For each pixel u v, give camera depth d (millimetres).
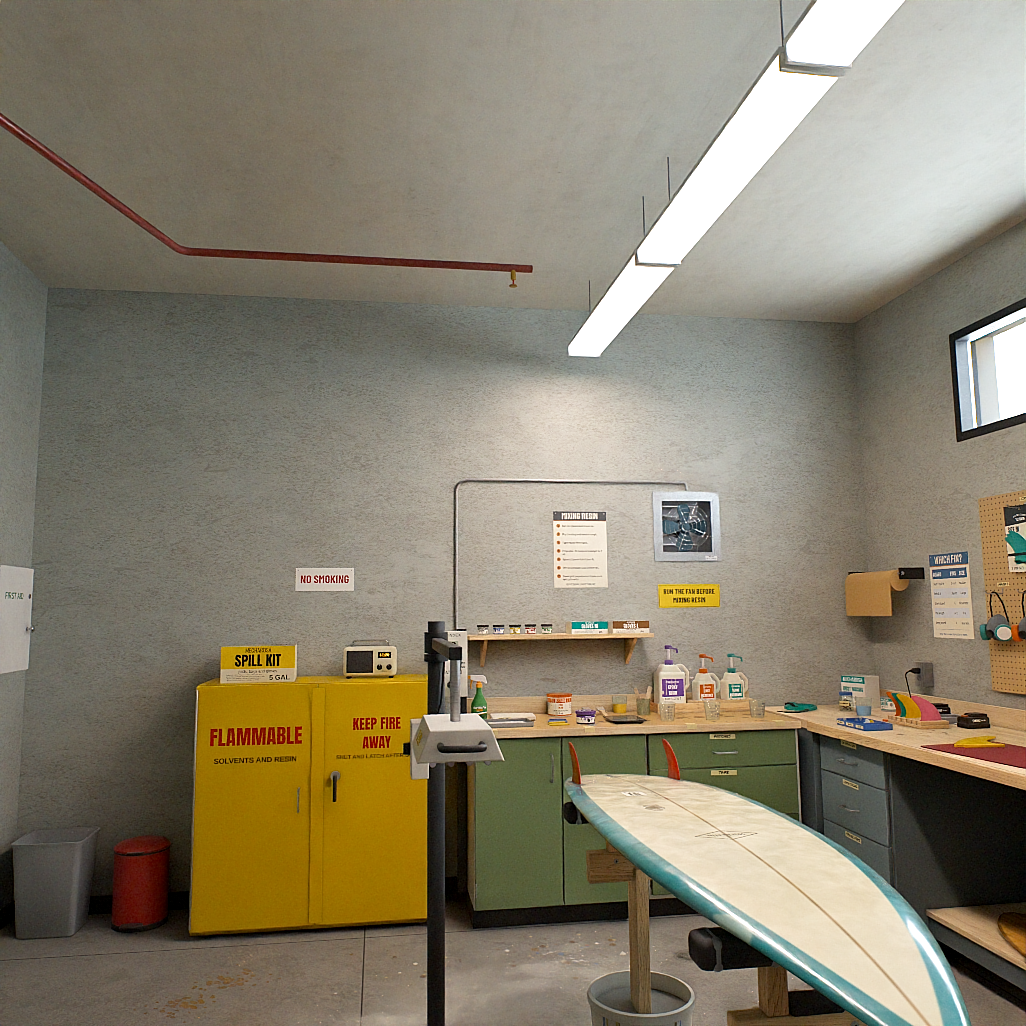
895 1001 1228
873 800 3668
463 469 4698
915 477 4560
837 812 3954
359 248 4043
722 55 2652
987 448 4018
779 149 3201
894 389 4754
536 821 3946
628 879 2492
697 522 4899
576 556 4731
